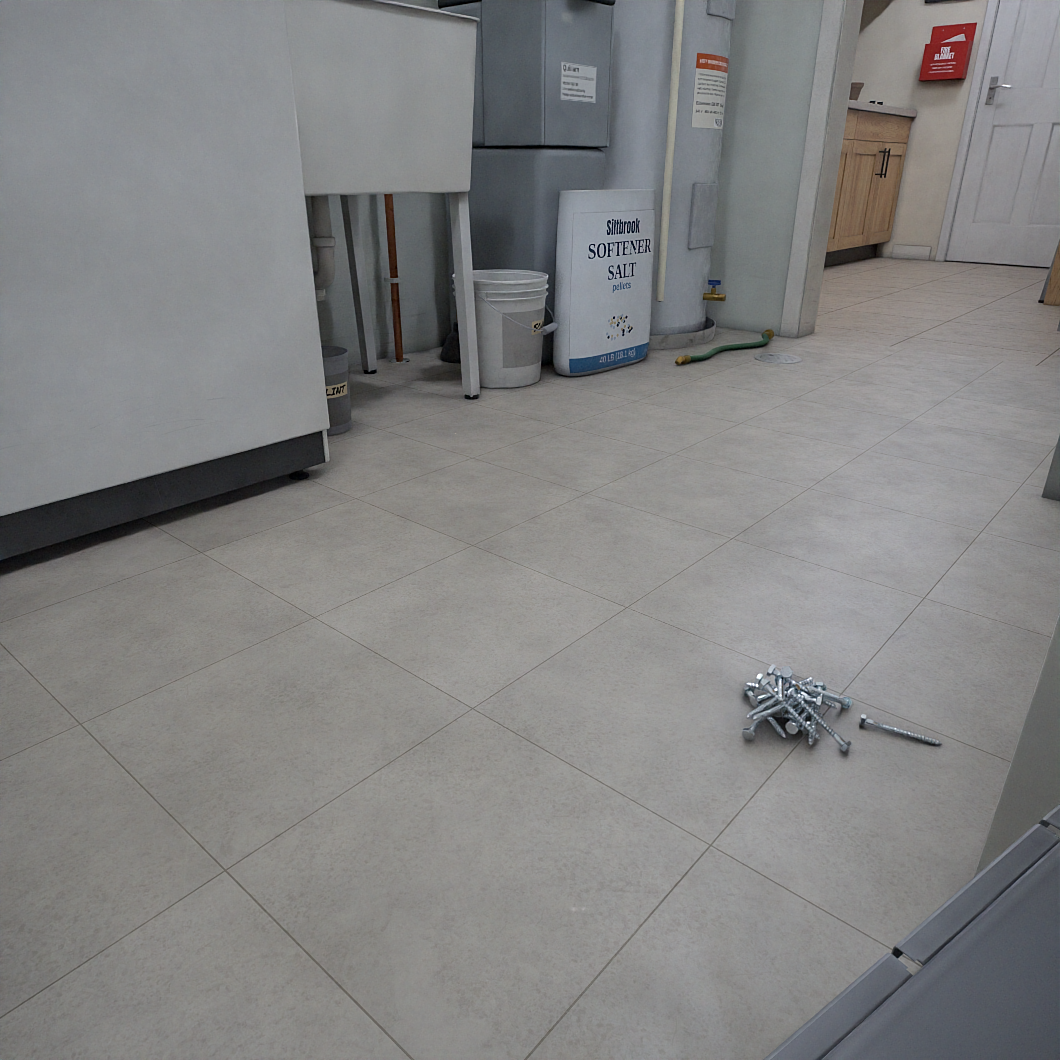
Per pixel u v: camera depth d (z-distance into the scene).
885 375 2.375
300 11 1.445
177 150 1.190
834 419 1.954
